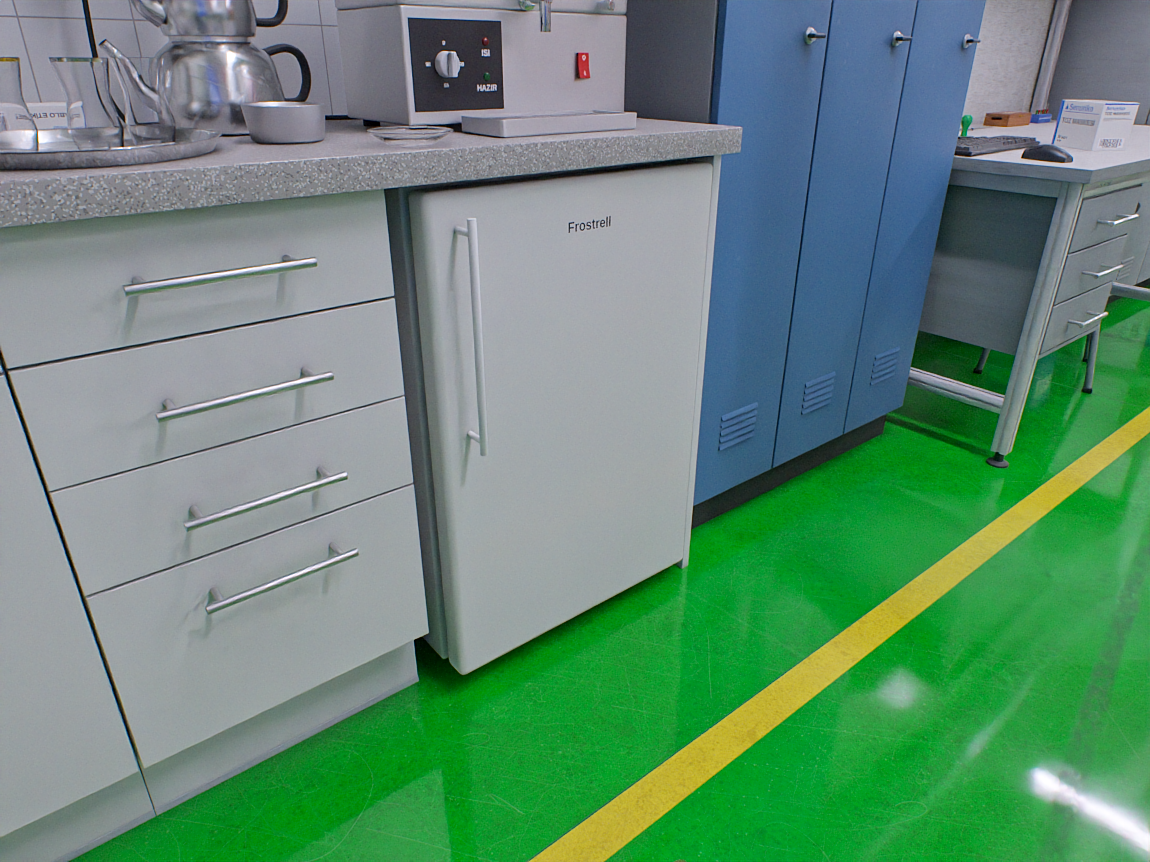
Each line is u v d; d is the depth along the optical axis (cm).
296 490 97.3
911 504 192.4
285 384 91.7
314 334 96.3
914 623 151.8
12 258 74.3
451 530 119.5
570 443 129.2
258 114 95.9
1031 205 190.0
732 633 148.9
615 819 112.4
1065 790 117.3
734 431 171.6
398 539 115.6
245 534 99.5
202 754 114.2
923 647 145.7
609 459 136.9
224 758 116.9
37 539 84.1
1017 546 176.0
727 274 151.5
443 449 113.3
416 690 135.1
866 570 167.5
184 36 103.7
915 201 187.4
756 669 140.2
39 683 89.5
